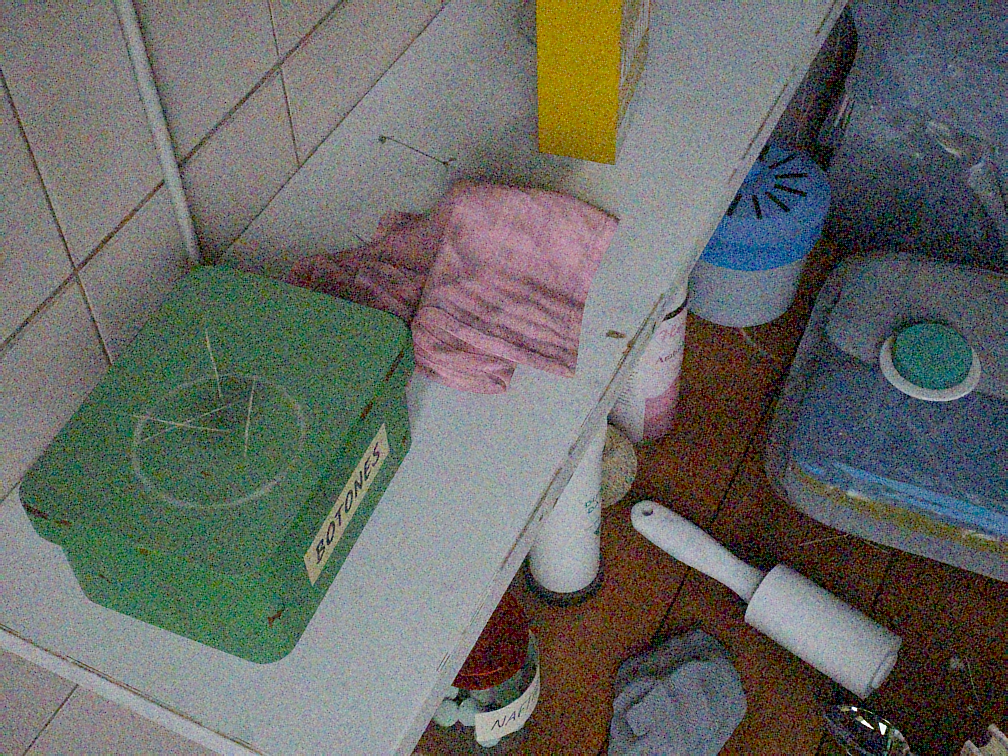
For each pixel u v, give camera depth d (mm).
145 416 495
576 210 622
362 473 517
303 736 486
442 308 581
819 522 1094
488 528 542
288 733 487
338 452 482
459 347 593
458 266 597
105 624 519
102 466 480
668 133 697
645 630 1035
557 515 967
